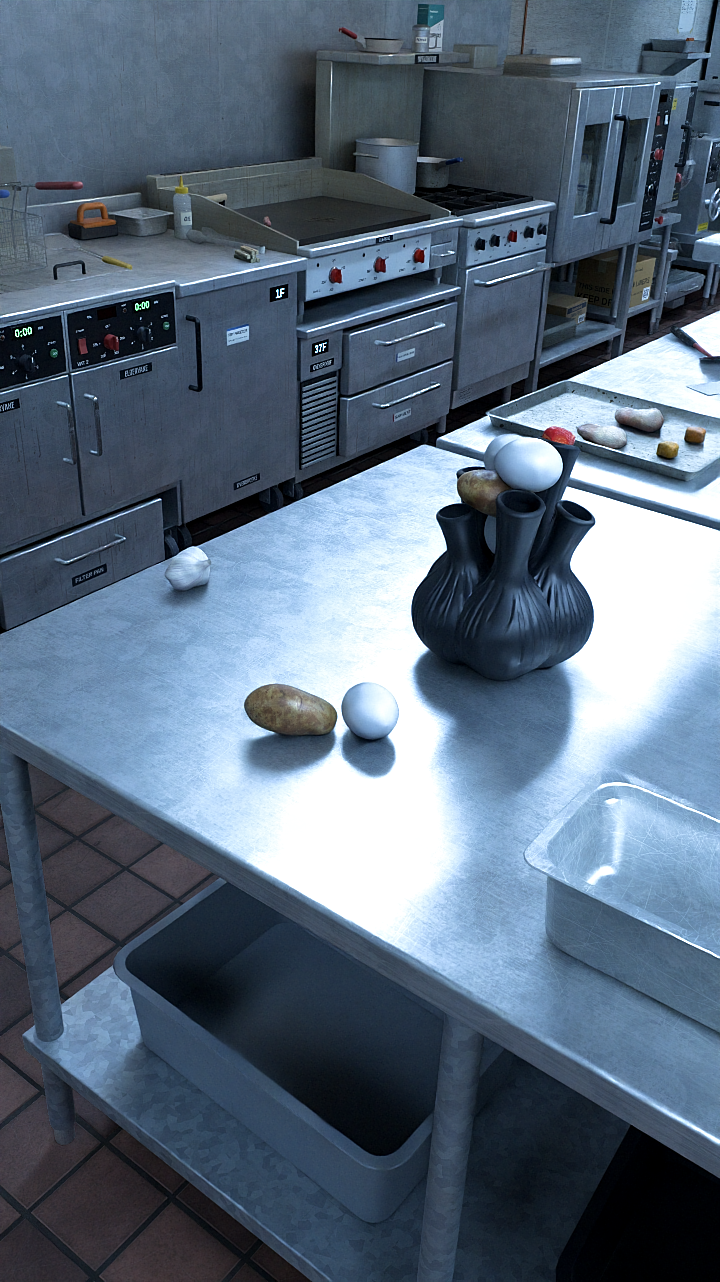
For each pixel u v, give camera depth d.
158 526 3.439
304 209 4.269
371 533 1.769
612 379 2.554
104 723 1.284
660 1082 0.889
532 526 1.269
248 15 4.215
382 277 3.982
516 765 1.248
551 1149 1.564
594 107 4.642
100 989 1.776
